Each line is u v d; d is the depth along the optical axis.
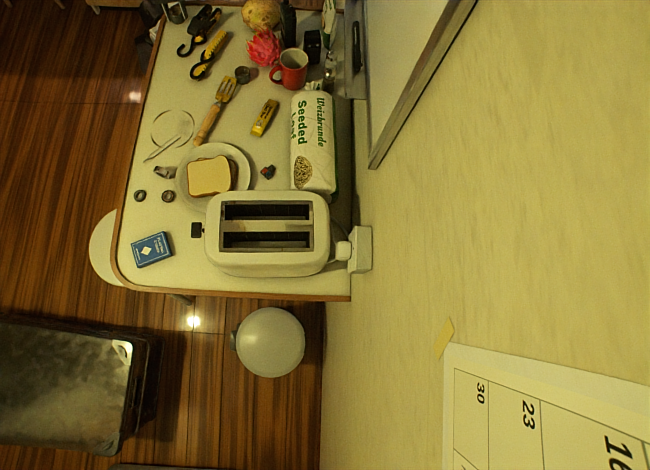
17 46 1.721
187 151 0.865
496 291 0.224
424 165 0.374
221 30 0.928
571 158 0.159
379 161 0.569
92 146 1.617
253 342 1.104
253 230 0.636
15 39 1.730
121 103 1.685
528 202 0.194
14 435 1.002
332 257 0.830
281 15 0.876
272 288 0.802
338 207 0.860
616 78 0.135
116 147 1.626
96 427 1.028
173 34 0.950
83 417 1.032
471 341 0.252
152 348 1.299
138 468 1.237
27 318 1.301
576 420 0.145
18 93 1.655
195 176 0.817
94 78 1.709
